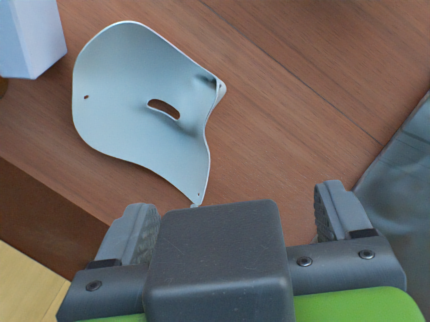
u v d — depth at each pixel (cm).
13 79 48.1
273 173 48.7
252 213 12.1
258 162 48.2
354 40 39.5
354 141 44.8
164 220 12.3
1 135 52.6
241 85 43.8
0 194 220.2
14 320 218.4
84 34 43.9
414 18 37.7
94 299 13.0
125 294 13.0
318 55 40.8
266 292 9.6
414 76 40.3
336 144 45.4
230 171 49.5
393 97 41.7
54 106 49.1
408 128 41.9
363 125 43.7
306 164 47.3
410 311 11.1
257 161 48.2
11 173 211.3
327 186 18.7
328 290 12.5
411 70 40.1
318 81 42.2
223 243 11.0
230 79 43.6
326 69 41.4
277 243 10.8
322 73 41.7
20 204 221.5
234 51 42.1
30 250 239.1
